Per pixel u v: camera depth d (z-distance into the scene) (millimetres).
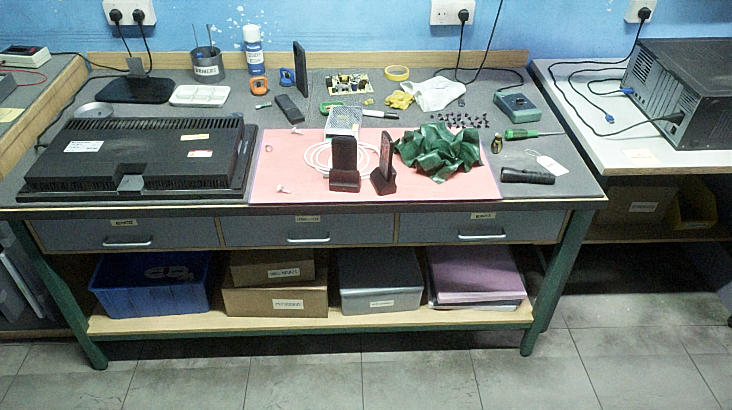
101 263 1690
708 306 2073
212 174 1273
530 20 1838
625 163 1411
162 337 1716
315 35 1838
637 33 1824
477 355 1882
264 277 1624
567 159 1457
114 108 1642
